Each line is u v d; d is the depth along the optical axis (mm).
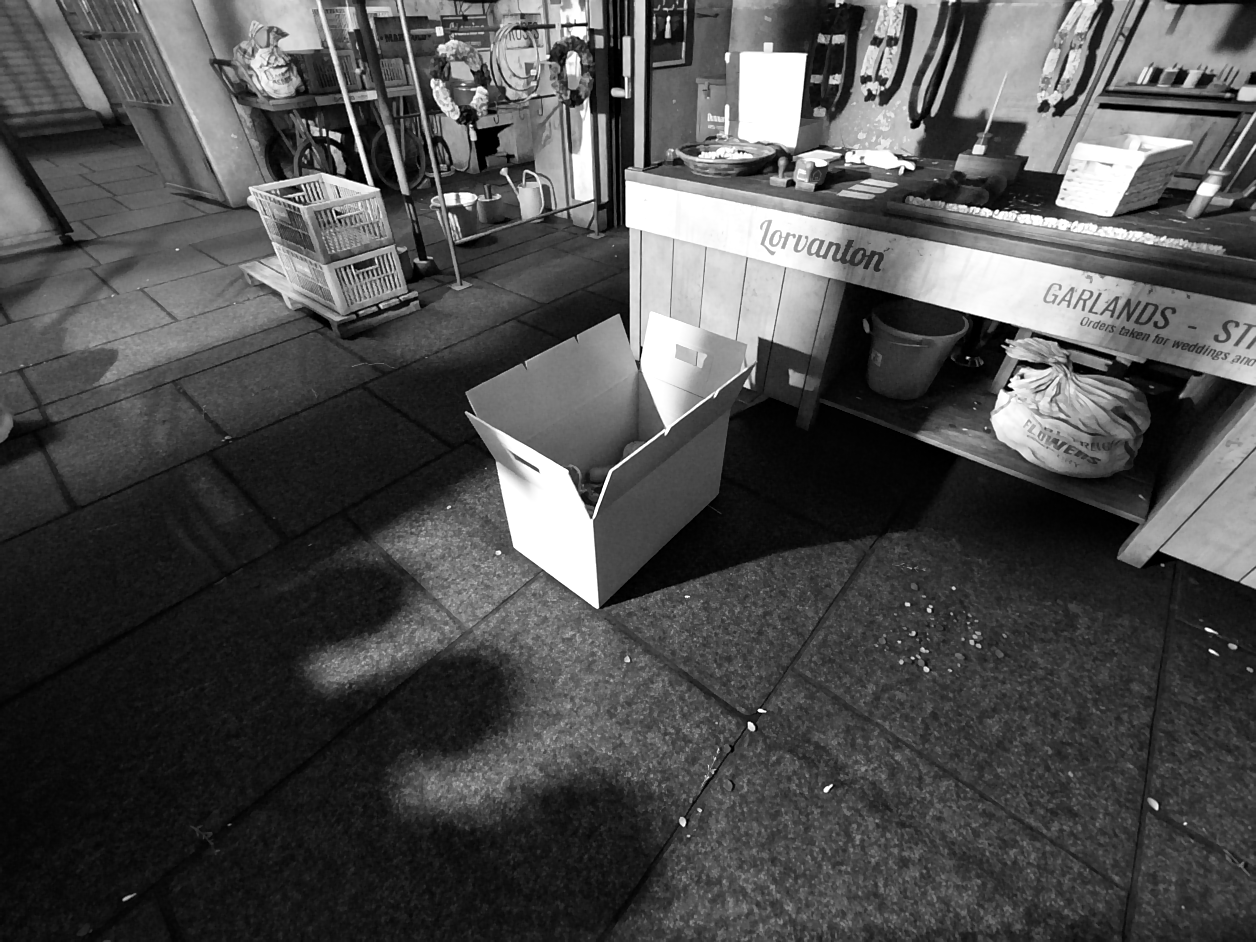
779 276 1682
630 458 1045
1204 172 2355
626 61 1646
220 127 3905
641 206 1864
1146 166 1286
